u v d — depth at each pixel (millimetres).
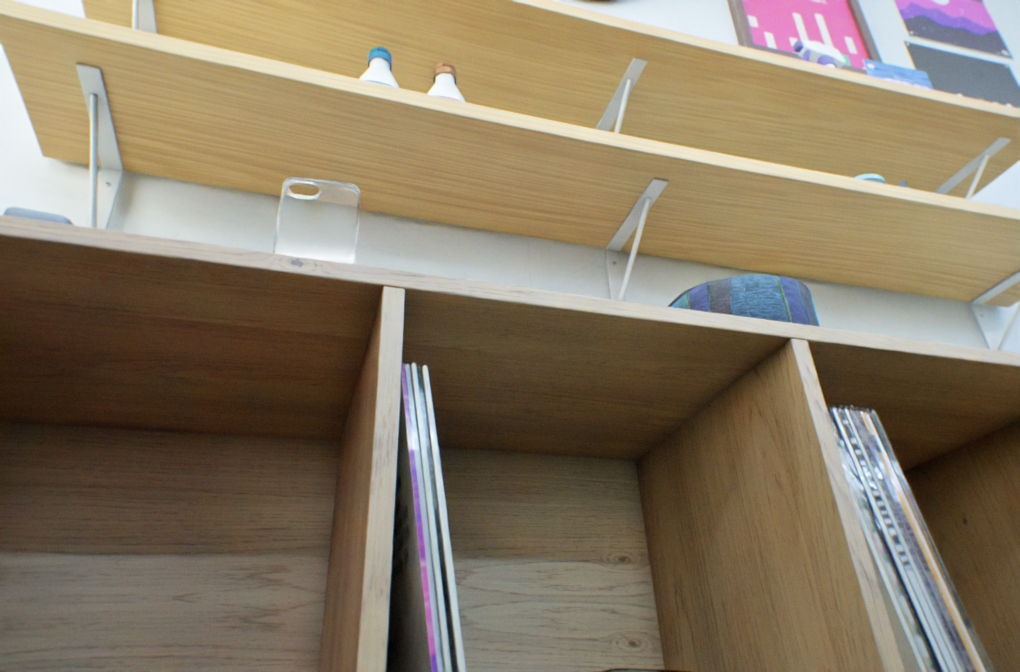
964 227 1204
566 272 1169
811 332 738
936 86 1777
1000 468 950
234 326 662
